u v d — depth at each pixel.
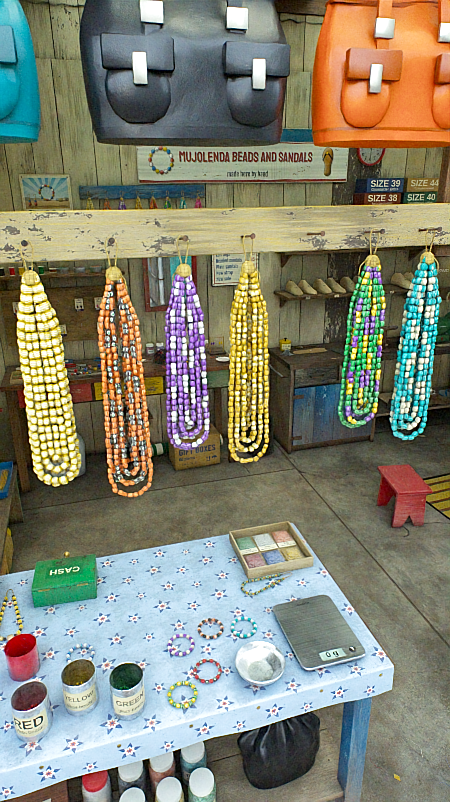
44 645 1.349
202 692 1.217
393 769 1.826
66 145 3.284
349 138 0.707
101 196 3.417
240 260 3.820
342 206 0.818
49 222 0.713
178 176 3.509
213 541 1.741
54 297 3.555
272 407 4.234
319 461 3.900
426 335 0.891
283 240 0.810
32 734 1.106
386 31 0.669
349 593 2.617
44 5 3.052
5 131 0.599
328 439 4.048
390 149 3.852
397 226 0.853
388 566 2.801
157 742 1.147
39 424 0.764
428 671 2.192
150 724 1.146
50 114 3.206
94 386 3.404
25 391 0.757
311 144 3.672
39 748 1.101
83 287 3.584
